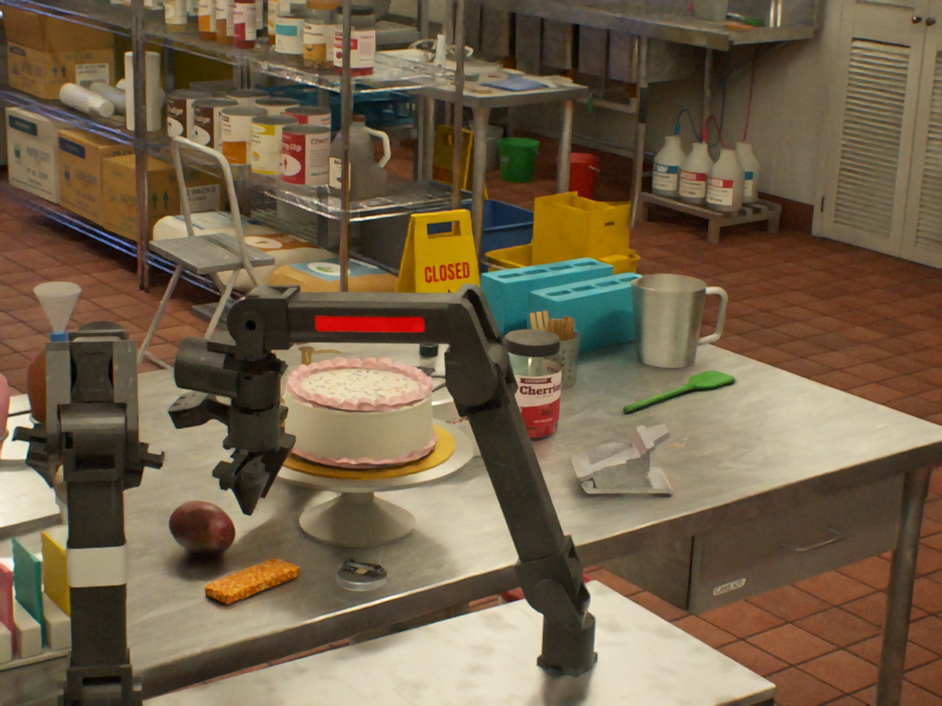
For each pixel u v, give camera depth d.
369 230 6.495
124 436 1.705
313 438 2.285
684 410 2.895
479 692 2.017
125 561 1.734
